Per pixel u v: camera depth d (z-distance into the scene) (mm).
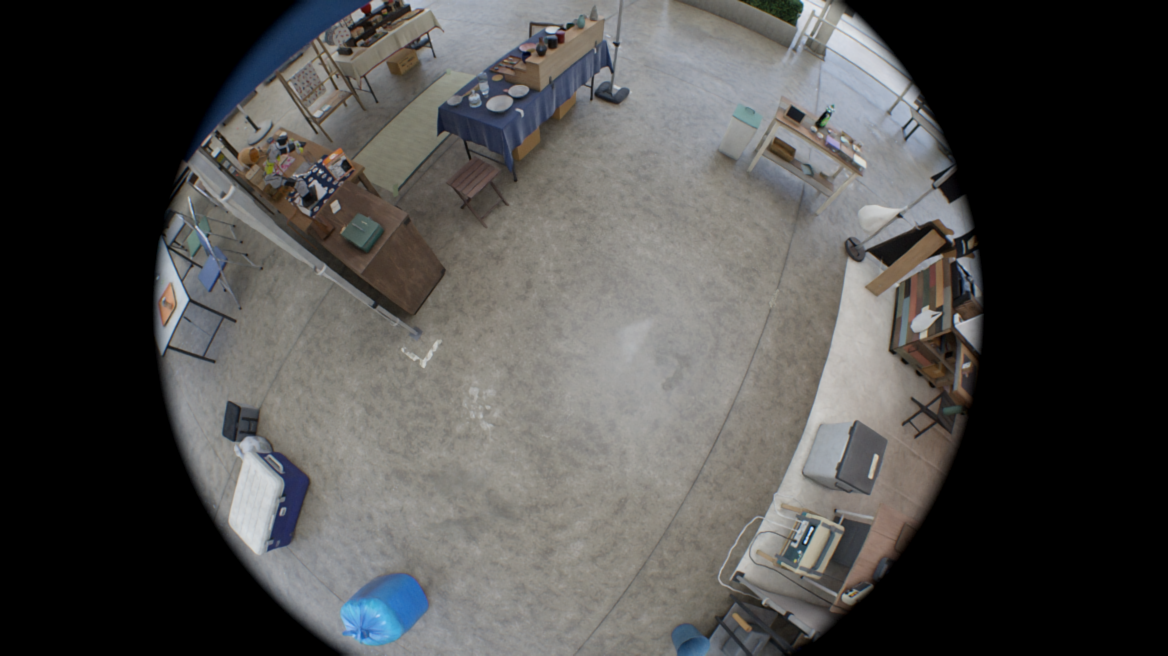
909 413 2141
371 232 1665
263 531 1493
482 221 2622
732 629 1585
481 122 2154
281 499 1647
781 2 3340
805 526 1605
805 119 2253
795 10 3318
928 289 2012
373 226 1677
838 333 2397
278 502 1607
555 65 2194
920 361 2084
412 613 1513
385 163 2920
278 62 630
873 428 2124
